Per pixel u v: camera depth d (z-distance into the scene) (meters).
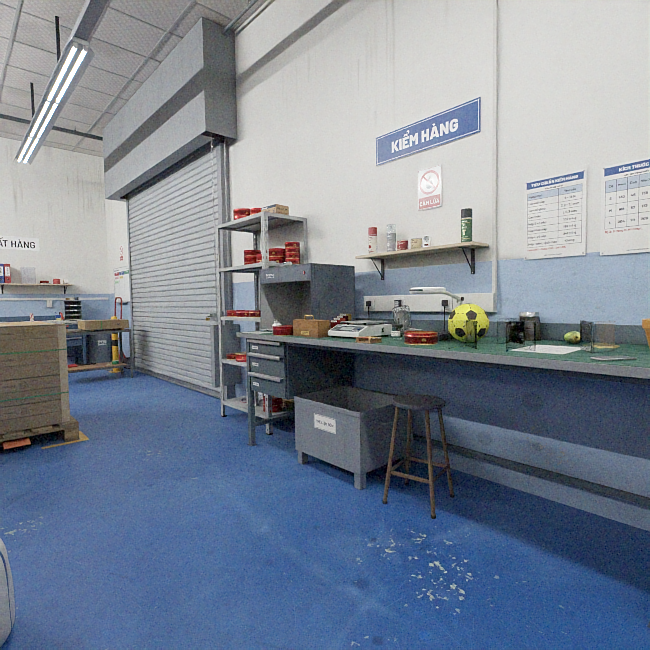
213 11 4.045
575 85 2.065
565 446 2.174
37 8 3.971
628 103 1.911
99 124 6.544
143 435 3.455
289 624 1.405
